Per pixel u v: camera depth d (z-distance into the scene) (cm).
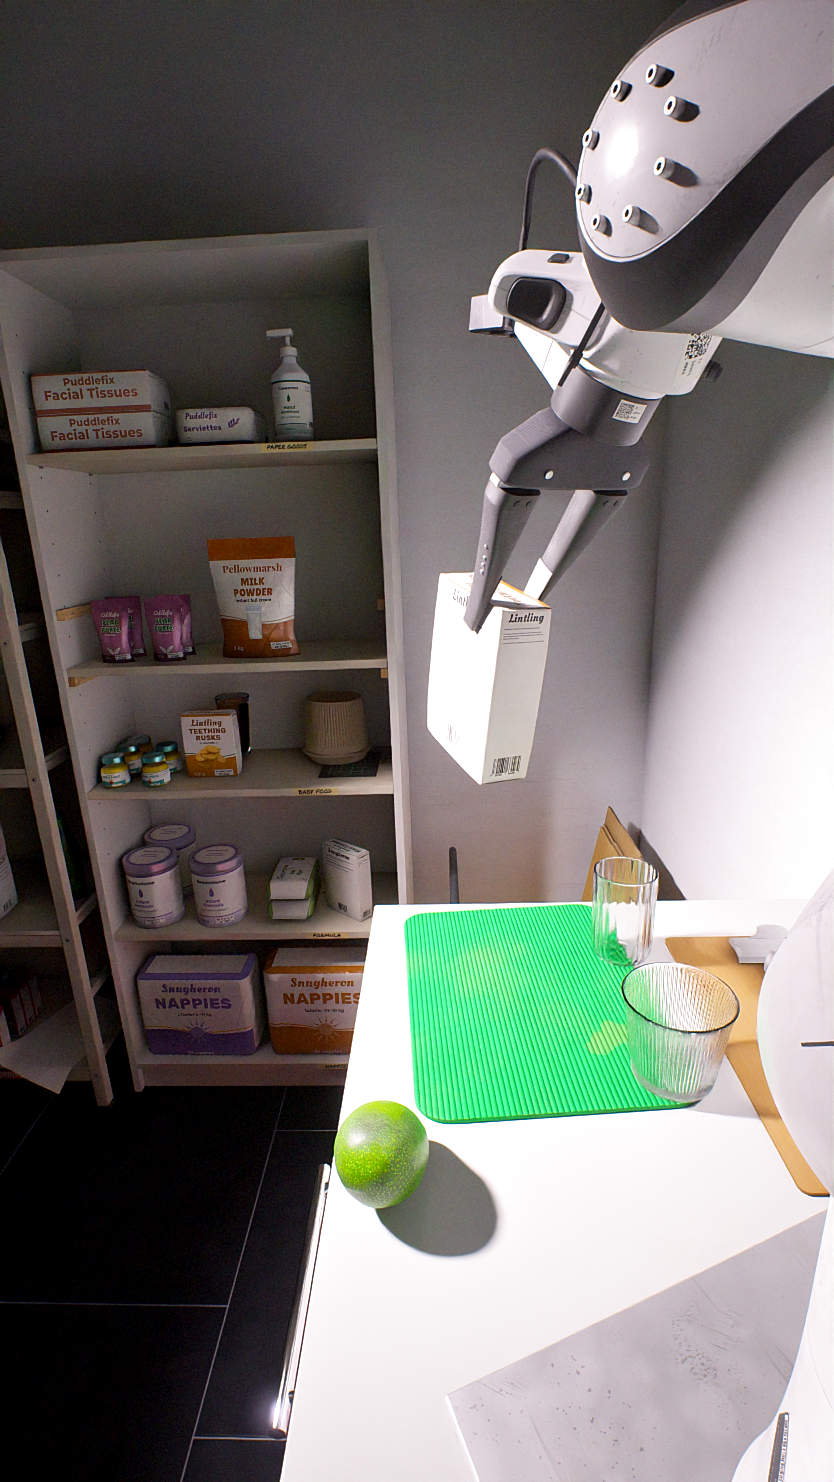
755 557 117.5
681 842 158.1
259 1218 146.0
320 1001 173.3
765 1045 16.6
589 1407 36.9
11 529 169.8
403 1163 46.3
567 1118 56.7
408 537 170.6
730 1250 45.9
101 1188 154.0
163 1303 130.3
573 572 171.8
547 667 178.9
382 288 131.2
